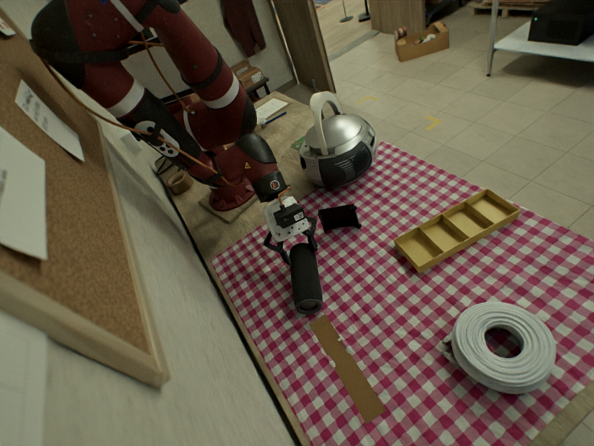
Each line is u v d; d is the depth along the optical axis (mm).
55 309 225
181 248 928
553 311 656
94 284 311
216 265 1042
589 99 2220
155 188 1244
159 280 548
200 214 1254
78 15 523
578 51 2234
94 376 247
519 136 2192
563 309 653
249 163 824
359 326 762
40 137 433
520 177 1963
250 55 3311
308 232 870
